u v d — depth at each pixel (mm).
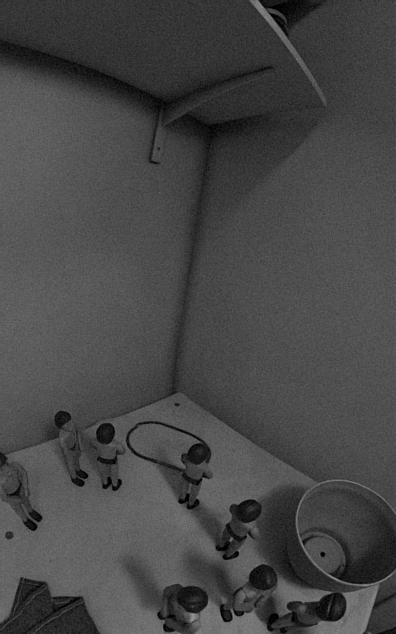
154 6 162
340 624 135
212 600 181
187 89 364
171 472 386
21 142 282
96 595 163
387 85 265
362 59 276
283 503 341
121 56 263
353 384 394
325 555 230
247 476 397
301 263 446
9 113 247
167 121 428
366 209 350
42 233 366
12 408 398
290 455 491
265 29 186
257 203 494
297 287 457
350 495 276
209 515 311
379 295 354
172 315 663
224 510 323
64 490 298
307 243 433
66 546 213
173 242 588
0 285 336
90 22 179
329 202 392
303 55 350
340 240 389
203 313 633
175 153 503
